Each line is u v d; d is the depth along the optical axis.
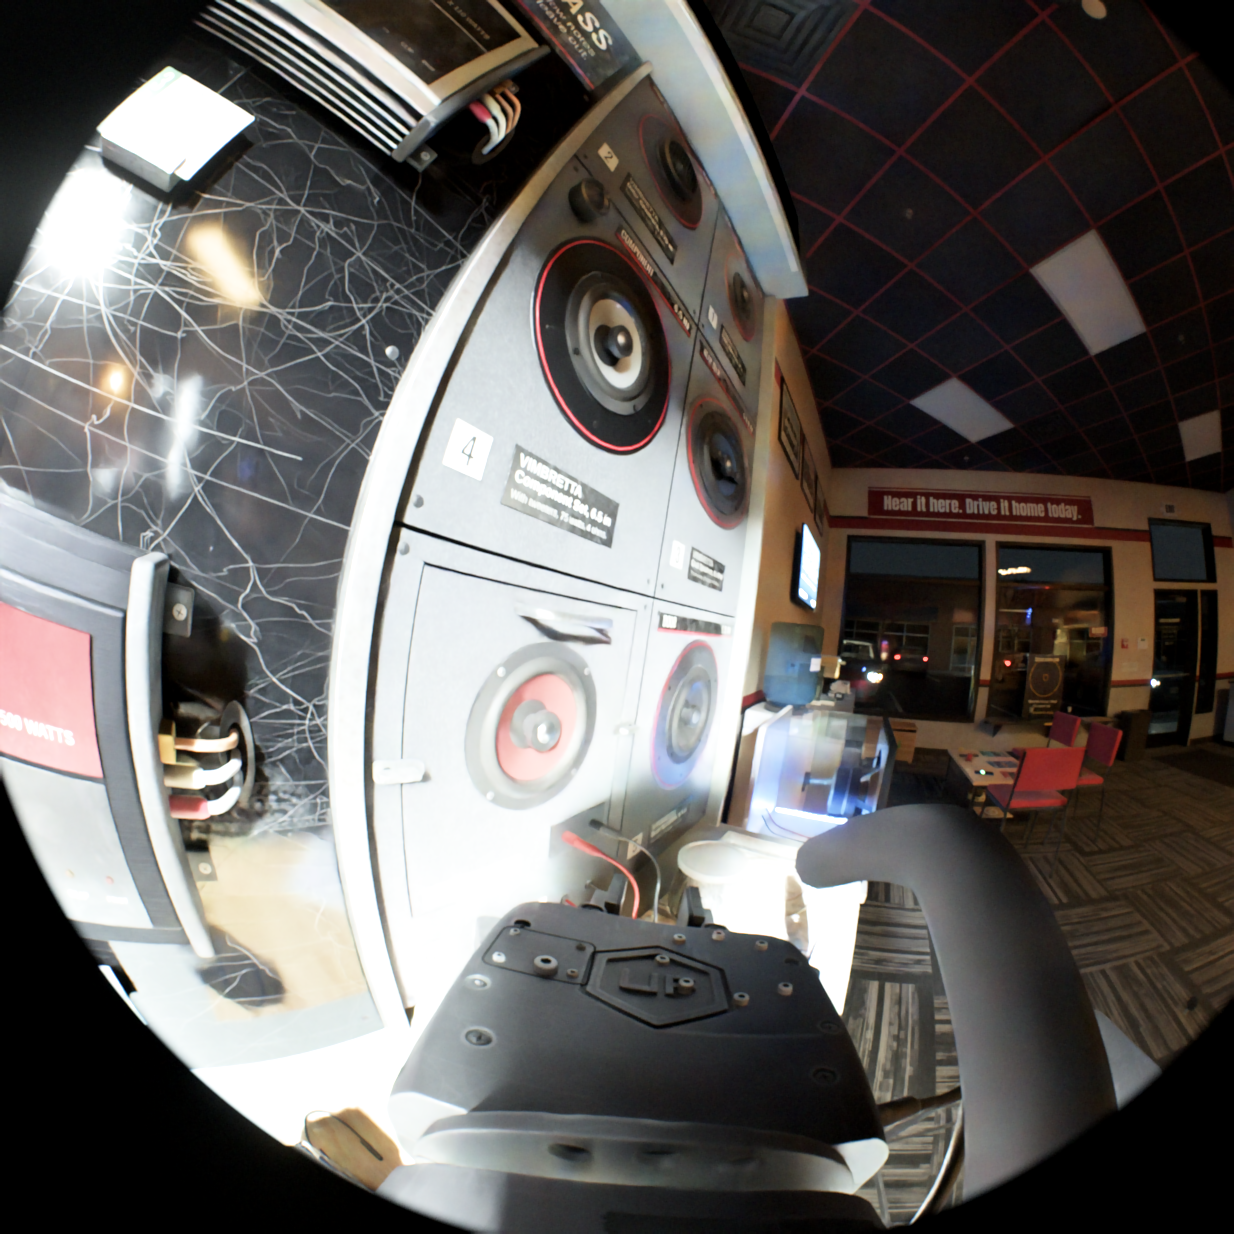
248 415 0.117
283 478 0.141
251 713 0.117
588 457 0.375
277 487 0.138
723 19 0.683
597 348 0.390
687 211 0.529
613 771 0.427
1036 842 1.455
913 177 1.316
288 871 0.106
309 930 0.098
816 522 3.803
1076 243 1.140
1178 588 2.495
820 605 4.629
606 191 0.317
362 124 0.103
